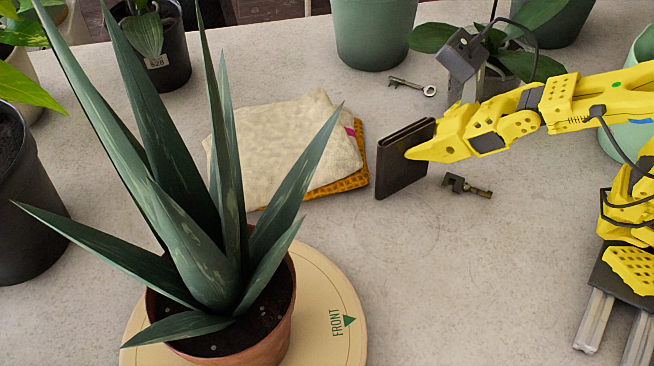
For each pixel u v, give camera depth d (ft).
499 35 2.138
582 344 1.817
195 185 1.192
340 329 1.844
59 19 4.600
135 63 0.917
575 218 2.190
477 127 1.788
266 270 1.256
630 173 1.787
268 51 2.914
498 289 2.010
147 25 2.197
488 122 1.760
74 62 0.790
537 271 2.050
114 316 1.999
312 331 1.843
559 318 1.933
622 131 2.245
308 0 6.561
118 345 1.929
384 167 2.105
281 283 1.602
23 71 2.431
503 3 3.105
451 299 1.992
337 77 2.766
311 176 1.369
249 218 2.247
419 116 2.574
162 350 1.820
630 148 2.264
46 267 2.113
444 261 2.091
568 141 2.444
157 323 1.245
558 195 2.263
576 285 2.009
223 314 1.543
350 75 2.772
